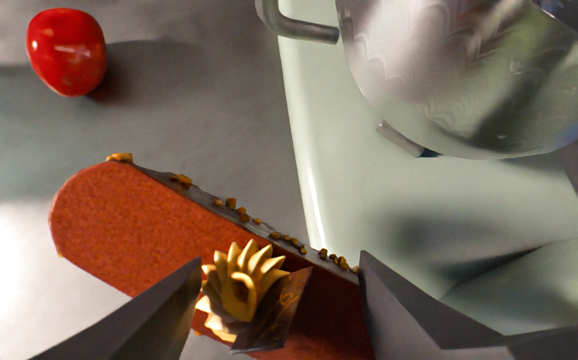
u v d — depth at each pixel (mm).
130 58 264
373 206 239
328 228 220
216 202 116
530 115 144
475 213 267
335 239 218
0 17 233
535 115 143
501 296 156
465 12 114
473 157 214
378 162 258
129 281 91
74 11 216
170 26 293
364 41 165
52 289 175
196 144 253
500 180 294
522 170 309
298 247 122
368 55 167
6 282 164
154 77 265
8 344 150
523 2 101
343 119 265
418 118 175
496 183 290
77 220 90
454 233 252
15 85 217
